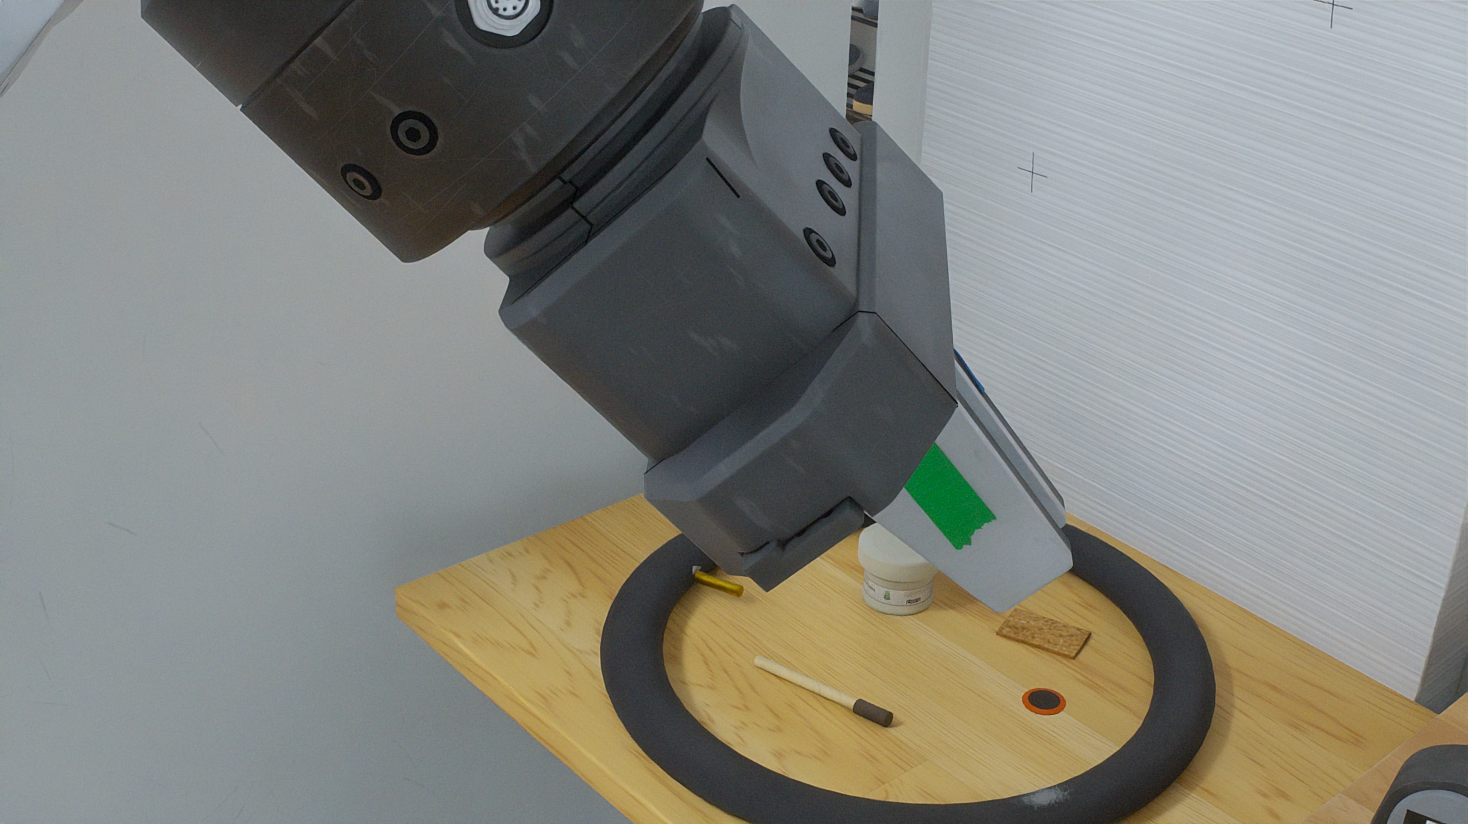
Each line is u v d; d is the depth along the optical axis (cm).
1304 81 96.1
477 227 32.3
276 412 109.7
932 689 101.9
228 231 102.7
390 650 123.2
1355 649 104.2
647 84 30.7
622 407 31.8
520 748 135.5
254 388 108.0
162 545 107.6
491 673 102.1
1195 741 95.4
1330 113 95.4
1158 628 104.4
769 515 30.6
